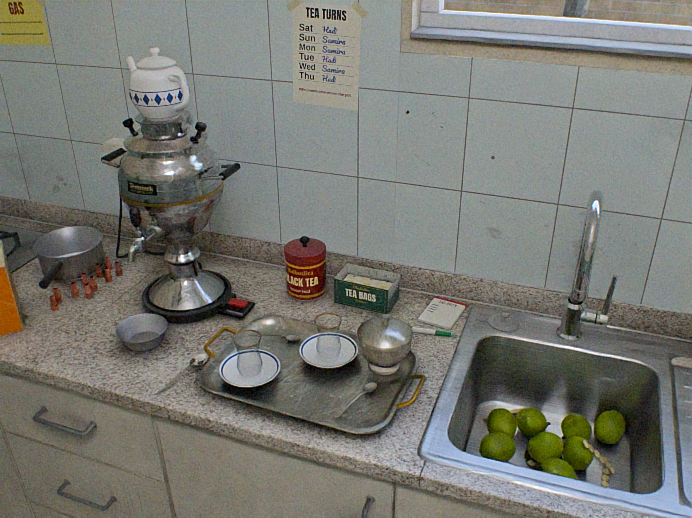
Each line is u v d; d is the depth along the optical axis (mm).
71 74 1629
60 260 1561
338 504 1190
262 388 1250
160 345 1374
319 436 1141
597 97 1227
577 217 1347
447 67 1300
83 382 1269
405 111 1373
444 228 1466
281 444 1142
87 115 1671
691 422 1164
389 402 1214
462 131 1350
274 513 1269
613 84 1206
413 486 1077
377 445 1121
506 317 1413
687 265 1311
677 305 1357
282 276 1619
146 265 1671
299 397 1227
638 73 1182
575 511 994
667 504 998
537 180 1341
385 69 1346
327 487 1179
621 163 1267
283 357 1334
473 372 1359
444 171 1404
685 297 1343
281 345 1369
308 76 1411
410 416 1183
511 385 1437
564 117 1265
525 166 1337
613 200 1305
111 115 1644
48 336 1402
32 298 1536
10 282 1383
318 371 1294
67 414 1364
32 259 1700
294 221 1597
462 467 1071
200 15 1434
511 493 1027
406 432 1148
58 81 1653
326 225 1571
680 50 1148
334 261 1598
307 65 1400
